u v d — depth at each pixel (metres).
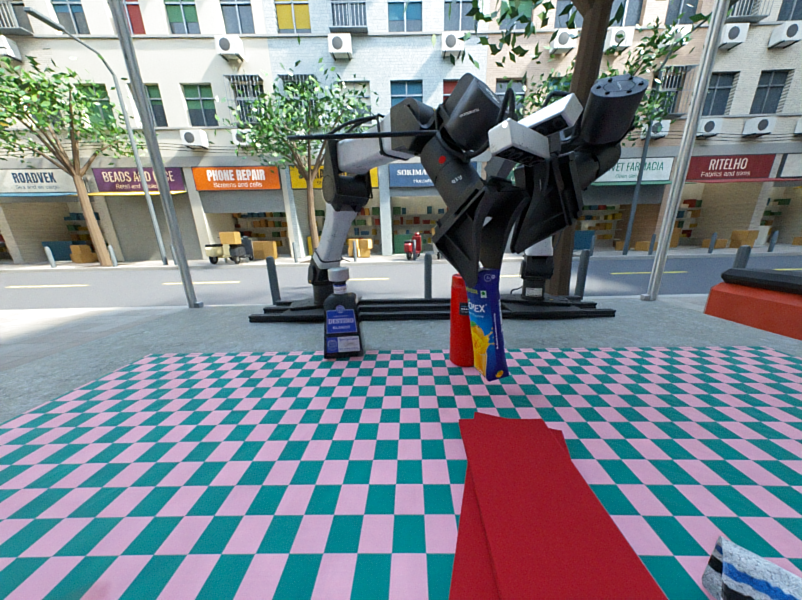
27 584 0.185
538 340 0.562
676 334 0.579
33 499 0.245
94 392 0.409
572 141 0.356
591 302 0.768
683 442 0.291
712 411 0.338
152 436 0.316
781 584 0.143
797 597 0.139
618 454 0.277
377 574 0.184
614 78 0.317
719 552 0.169
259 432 0.317
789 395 0.367
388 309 0.779
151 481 0.258
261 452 0.288
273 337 0.609
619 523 0.213
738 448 0.282
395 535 0.207
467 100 0.289
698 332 0.587
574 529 0.192
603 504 0.227
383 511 0.225
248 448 0.294
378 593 0.175
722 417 0.327
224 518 0.223
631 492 0.237
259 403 0.372
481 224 0.295
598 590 0.160
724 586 0.153
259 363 0.486
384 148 0.406
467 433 0.283
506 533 0.190
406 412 0.346
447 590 0.175
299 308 0.731
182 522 0.221
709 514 0.219
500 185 0.294
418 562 0.190
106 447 0.301
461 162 0.325
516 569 0.170
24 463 0.284
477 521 0.207
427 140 0.357
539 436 0.277
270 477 0.259
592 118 0.321
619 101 0.294
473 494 0.228
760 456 0.272
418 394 0.383
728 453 0.276
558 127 0.304
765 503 0.227
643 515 0.218
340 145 0.498
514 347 0.531
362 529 0.212
